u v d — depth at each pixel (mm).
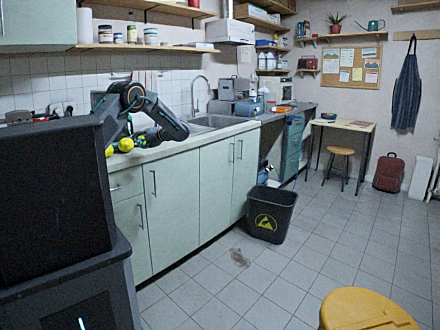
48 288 316
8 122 854
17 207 293
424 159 1961
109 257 372
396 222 1728
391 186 2147
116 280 387
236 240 1766
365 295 785
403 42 2026
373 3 2155
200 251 1669
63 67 1395
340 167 2738
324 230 1762
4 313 288
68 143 323
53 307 326
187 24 2008
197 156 1416
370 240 1570
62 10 1059
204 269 1488
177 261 1570
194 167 1414
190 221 1471
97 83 1564
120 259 383
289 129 2304
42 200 312
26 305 301
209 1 2140
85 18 1276
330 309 754
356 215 1901
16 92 1236
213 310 1172
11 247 294
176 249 1428
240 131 1659
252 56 2730
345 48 2463
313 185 2550
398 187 2132
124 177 1106
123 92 682
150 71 1764
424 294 1076
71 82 1445
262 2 2385
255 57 2776
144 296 1280
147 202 1219
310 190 2444
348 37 2421
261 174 2309
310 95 2909
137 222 1194
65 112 1424
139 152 1196
